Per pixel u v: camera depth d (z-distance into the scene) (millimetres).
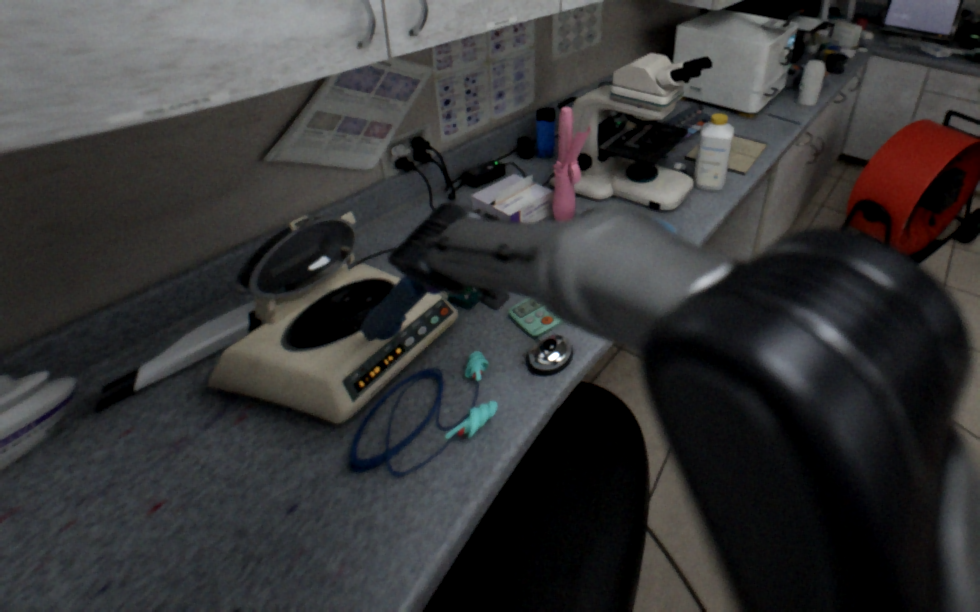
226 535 782
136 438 868
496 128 1485
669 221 1307
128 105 554
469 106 1379
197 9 559
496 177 1399
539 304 1004
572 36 1651
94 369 947
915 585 194
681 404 237
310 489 792
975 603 219
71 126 541
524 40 1476
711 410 222
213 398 885
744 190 1460
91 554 799
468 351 912
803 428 195
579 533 962
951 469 239
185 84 573
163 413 883
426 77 1214
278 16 620
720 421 220
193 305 983
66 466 863
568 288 319
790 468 201
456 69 1305
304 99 1001
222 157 922
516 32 1441
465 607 931
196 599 757
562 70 1664
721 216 1346
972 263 2393
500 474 785
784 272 261
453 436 800
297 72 658
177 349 916
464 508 762
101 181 845
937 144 2129
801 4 2318
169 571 774
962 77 2647
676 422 243
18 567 807
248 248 997
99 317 916
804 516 199
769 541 213
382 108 1137
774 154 1652
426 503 768
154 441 860
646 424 1587
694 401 229
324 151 1046
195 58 571
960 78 2652
